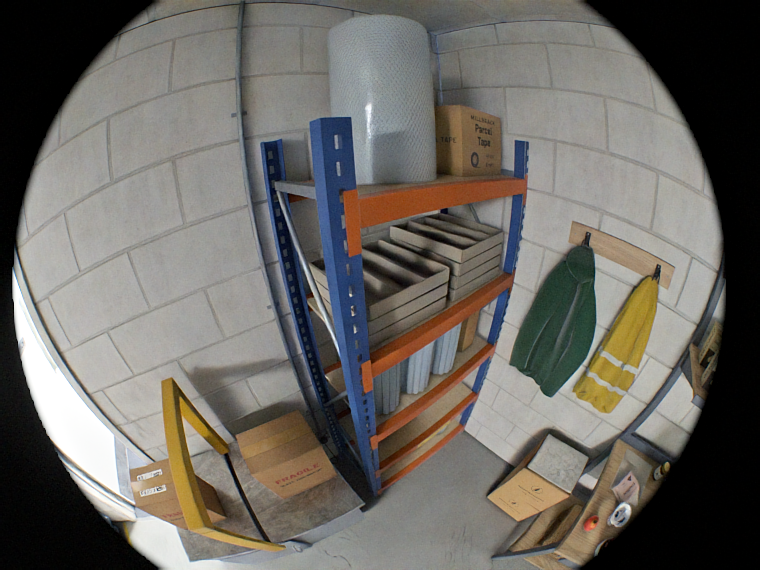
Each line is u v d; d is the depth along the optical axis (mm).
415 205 568
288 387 1156
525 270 1044
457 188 632
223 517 605
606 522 295
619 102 390
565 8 250
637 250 549
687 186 275
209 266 761
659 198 412
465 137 720
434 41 854
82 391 472
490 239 926
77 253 416
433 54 890
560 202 796
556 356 889
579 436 896
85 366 494
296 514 707
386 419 970
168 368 758
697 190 234
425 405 1033
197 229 693
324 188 445
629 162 475
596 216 680
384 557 913
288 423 800
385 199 515
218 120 590
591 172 633
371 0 521
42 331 313
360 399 734
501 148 920
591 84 446
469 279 928
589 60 385
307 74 677
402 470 1439
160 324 700
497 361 1337
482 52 729
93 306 501
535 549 465
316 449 722
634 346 575
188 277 725
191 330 785
